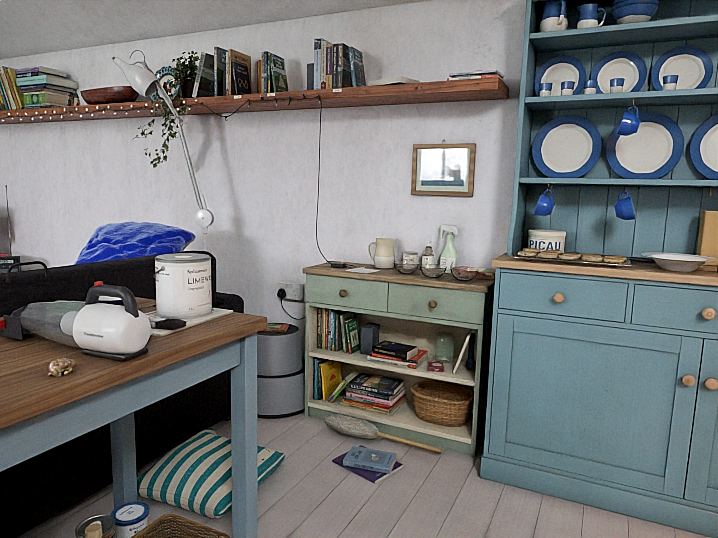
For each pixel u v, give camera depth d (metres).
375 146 2.610
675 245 2.075
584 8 1.974
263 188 2.933
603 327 1.831
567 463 1.942
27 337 1.233
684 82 1.981
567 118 2.173
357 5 2.542
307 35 2.699
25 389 0.924
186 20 2.931
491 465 2.063
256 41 2.836
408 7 2.453
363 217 2.686
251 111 2.888
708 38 1.948
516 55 2.273
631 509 1.857
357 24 2.573
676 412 1.764
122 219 3.450
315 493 1.955
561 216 2.245
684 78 1.981
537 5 2.123
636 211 2.122
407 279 2.268
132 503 1.713
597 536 1.750
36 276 1.630
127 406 1.116
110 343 1.065
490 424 2.061
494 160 2.367
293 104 2.611
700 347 1.711
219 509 1.748
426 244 2.478
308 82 2.534
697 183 1.834
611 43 2.046
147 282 1.997
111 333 1.060
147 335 1.120
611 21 2.077
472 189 2.409
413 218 2.569
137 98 3.262
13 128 3.826
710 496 1.751
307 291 2.515
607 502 1.889
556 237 2.118
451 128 2.434
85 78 3.440
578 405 1.907
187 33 3.036
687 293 1.708
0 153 3.928
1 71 3.450
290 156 2.831
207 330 1.333
